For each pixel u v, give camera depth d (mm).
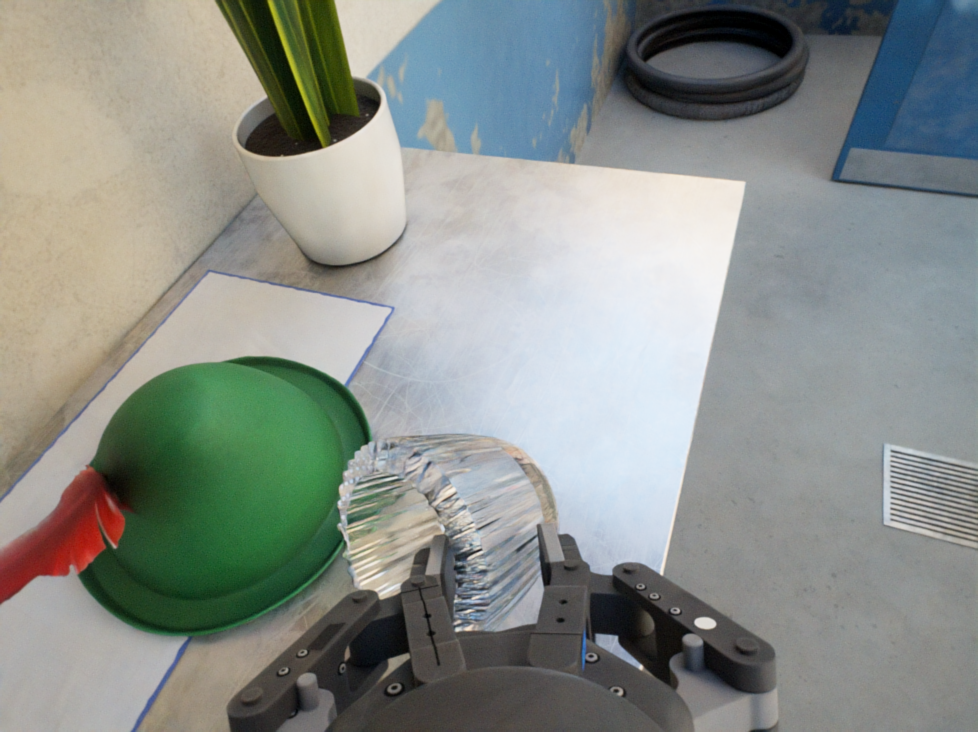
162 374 395
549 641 142
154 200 617
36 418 553
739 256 1739
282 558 420
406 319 564
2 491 508
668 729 123
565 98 1867
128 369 575
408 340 547
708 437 1398
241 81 687
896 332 1501
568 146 2014
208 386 372
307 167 518
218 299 620
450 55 1128
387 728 100
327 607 407
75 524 283
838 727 1027
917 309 1535
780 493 1292
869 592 1148
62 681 402
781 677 1083
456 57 1151
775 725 140
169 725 376
